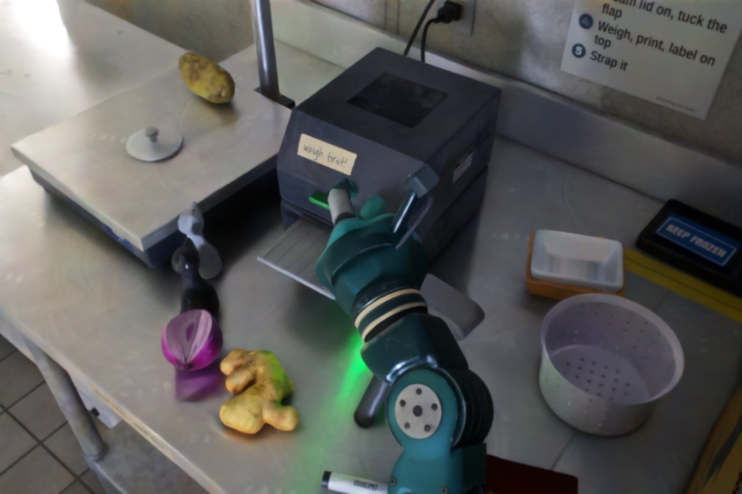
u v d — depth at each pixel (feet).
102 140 3.419
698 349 2.859
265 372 2.625
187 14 5.276
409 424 1.625
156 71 4.695
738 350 2.857
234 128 3.502
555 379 2.502
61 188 3.226
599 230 3.362
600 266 3.086
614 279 2.940
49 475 5.638
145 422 2.606
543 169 3.698
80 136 3.441
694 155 3.271
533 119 3.720
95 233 3.331
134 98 3.685
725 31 2.947
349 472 2.464
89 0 6.056
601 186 3.598
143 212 3.046
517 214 3.443
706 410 2.656
